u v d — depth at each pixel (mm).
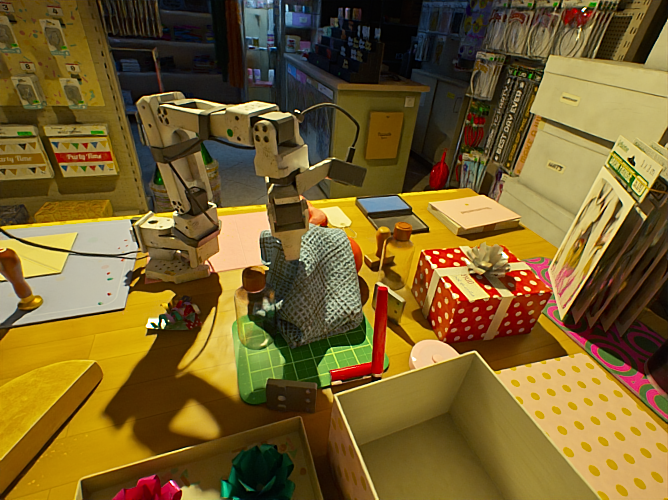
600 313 475
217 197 2230
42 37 1532
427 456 333
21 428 298
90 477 278
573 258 513
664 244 413
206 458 316
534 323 472
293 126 358
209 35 3937
